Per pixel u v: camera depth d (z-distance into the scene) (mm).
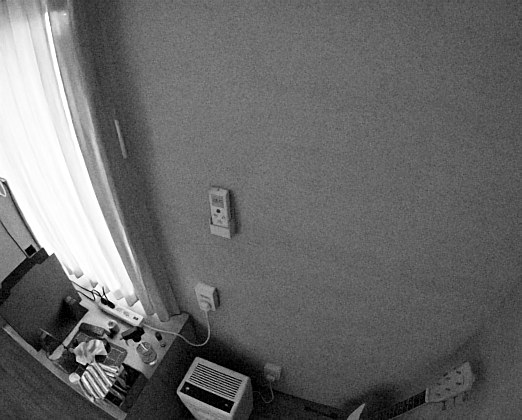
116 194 807
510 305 618
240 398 1109
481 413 558
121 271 1170
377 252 732
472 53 397
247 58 562
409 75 469
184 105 683
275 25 502
